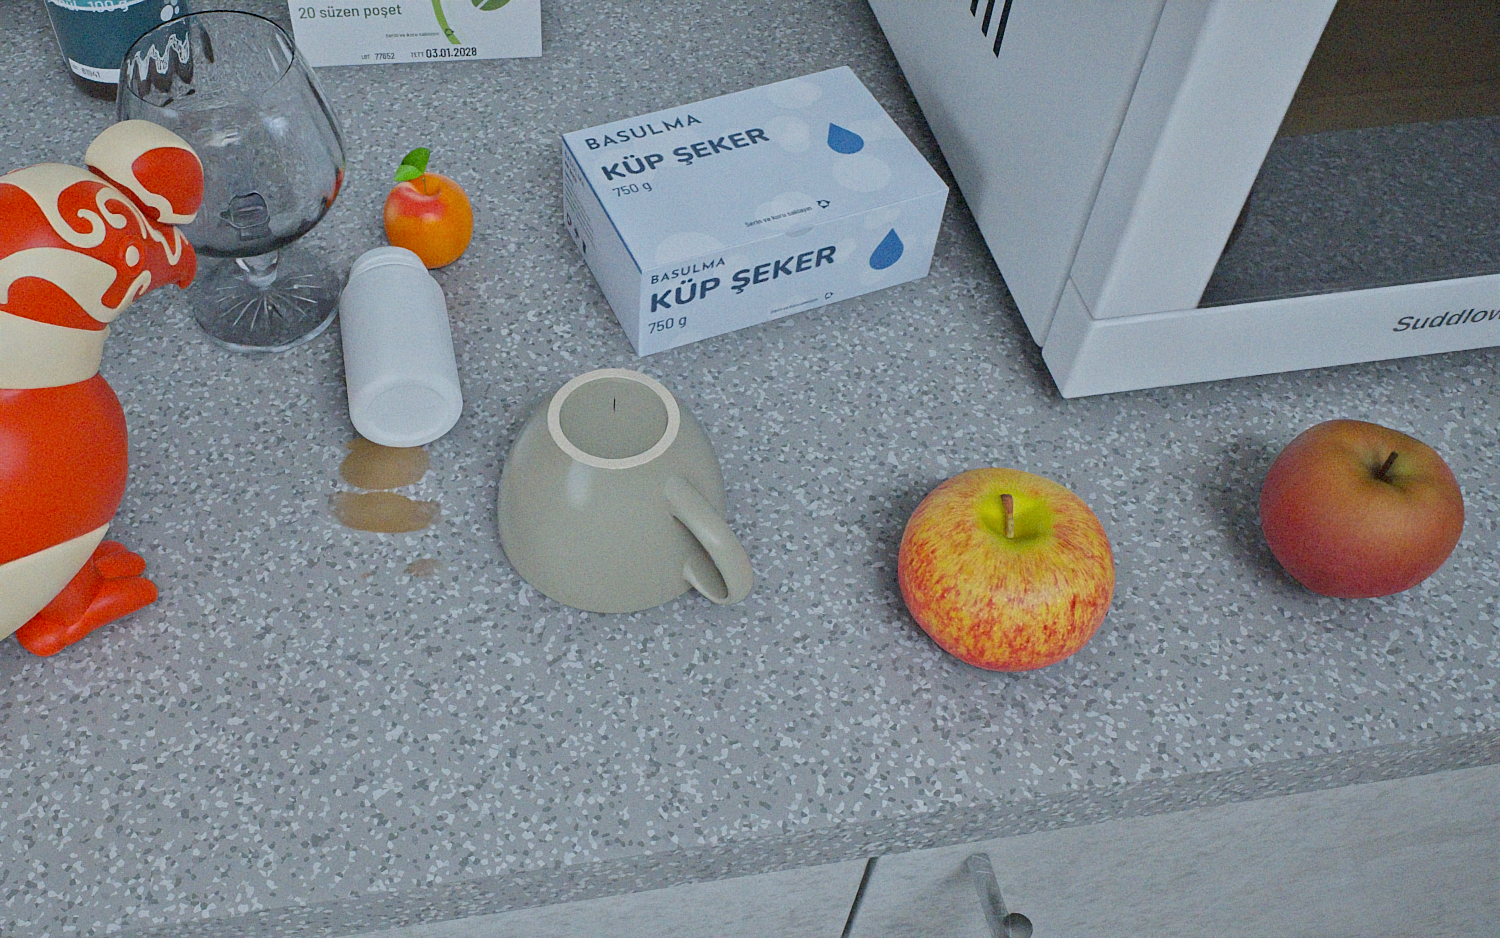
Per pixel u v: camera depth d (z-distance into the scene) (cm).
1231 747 52.6
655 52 80.1
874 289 67.7
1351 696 53.9
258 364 65.2
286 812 51.3
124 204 49.2
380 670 55.0
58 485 48.5
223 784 52.0
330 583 57.6
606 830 50.8
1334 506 52.4
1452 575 57.4
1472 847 69.3
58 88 78.5
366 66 79.5
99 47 74.5
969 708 53.8
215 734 53.3
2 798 51.8
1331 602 56.6
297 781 52.1
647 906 59.3
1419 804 63.7
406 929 57.4
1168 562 57.9
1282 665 54.8
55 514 48.8
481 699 54.2
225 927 49.7
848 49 80.1
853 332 66.2
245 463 61.6
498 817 51.1
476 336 66.3
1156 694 54.1
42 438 48.0
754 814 51.1
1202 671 54.7
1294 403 63.2
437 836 50.7
